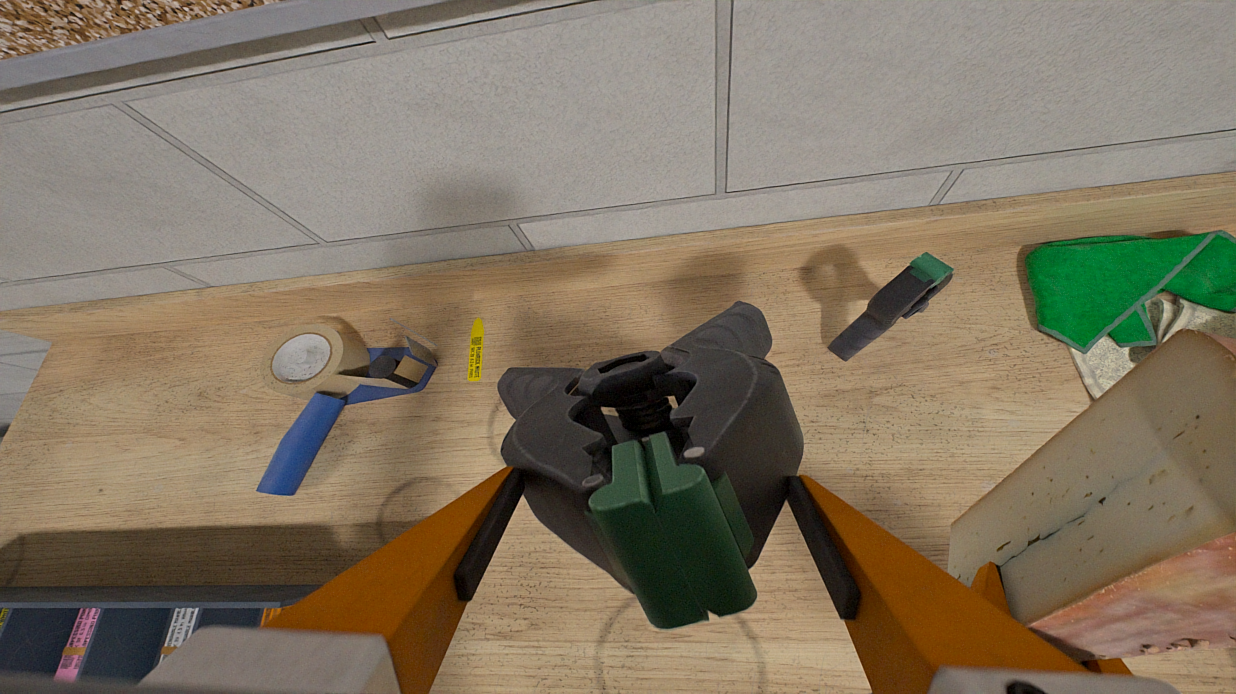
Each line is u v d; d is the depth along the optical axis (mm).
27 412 672
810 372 510
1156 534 125
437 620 66
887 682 59
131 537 564
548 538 485
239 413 611
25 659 478
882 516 443
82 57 287
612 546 70
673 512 67
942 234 501
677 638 431
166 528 561
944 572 66
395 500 529
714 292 568
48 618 497
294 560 520
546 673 437
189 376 650
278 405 606
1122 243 485
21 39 279
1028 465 200
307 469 545
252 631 53
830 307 536
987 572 177
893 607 59
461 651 456
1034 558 168
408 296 606
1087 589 139
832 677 401
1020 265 520
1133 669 372
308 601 61
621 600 451
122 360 682
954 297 517
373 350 614
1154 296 470
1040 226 492
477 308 616
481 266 543
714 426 84
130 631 475
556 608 457
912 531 434
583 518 81
